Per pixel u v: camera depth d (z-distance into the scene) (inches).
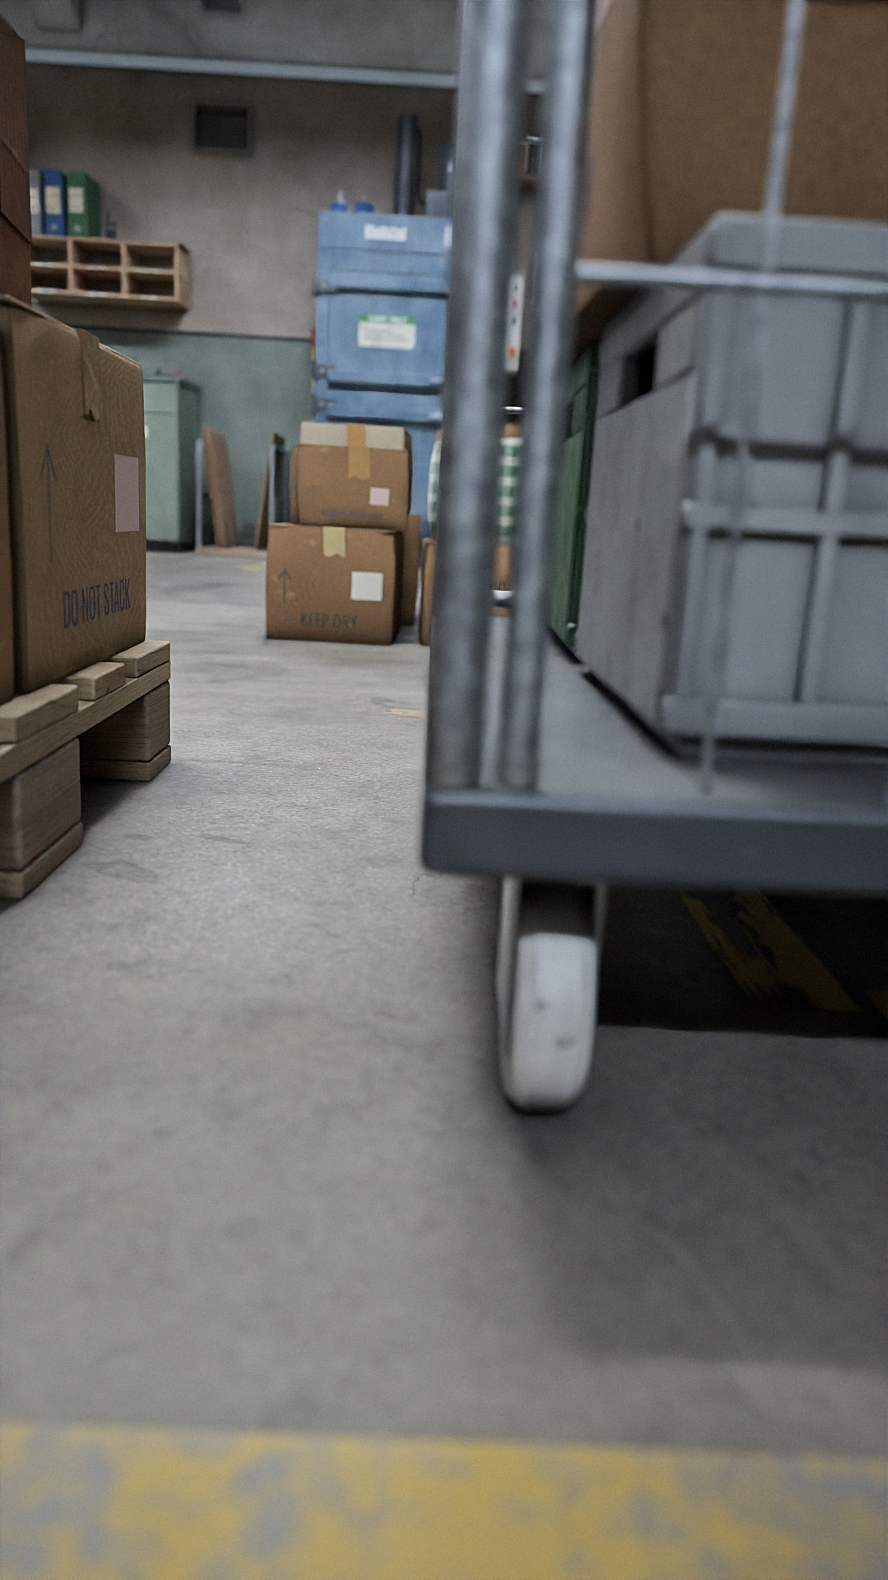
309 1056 24.10
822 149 20.75
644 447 22.88
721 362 18.63
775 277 15.89
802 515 19.25
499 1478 13.76
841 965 30.87
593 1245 18.33
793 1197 19.97
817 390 19.00
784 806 17.61
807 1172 20.77
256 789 46.34
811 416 19.10
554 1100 20.95
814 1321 16.85
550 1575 12.53
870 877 17.76
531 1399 15.06
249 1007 26.28
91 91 239.03
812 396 19.02
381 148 241.94
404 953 30.01
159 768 48.08
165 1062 23.50
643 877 17.78
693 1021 26.86
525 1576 12.50
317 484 95.03
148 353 252.38
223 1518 13.01
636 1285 17.43
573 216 15.54
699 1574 12.64
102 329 251.08
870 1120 22.75
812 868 17.72
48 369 34.47
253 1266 17.37
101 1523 12.86
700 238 18.96
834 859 17.68
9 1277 16.83
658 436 21.57
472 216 15.41
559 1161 20.68
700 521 19.24
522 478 16.48
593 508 29.17
